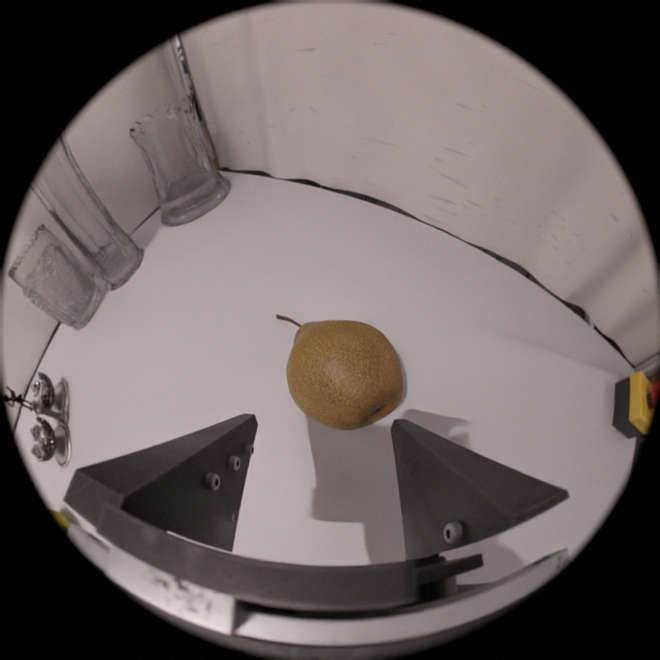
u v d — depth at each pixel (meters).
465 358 0.213
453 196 0.246
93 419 0.191
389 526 0.150
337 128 0.252
